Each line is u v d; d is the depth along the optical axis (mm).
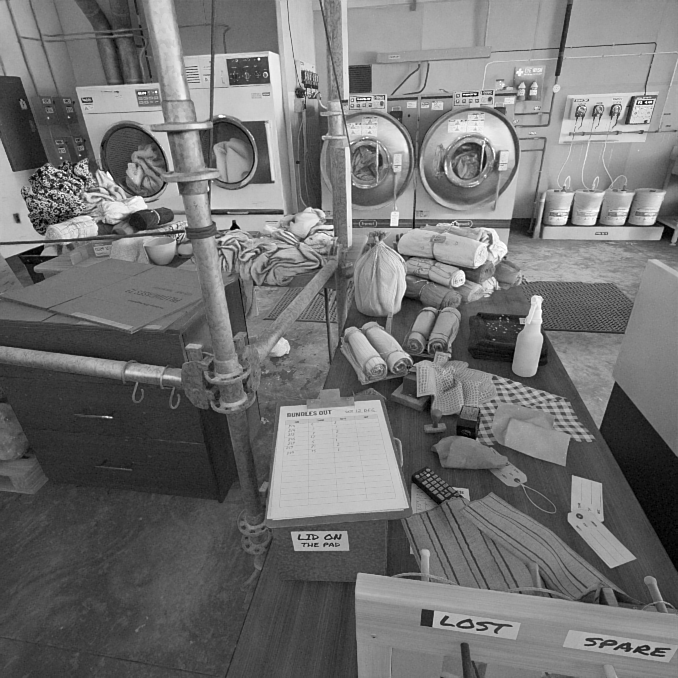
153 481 1848
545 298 3658
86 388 1648
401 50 4884
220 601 1499
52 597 1533
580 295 3682
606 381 2573
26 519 1837
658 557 805
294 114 4321
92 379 1620
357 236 2755
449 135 3687
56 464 1901
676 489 1410
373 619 394
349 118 3766
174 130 775
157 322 1458
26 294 1708
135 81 5303
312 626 720
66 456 1863
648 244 4895
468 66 4854
